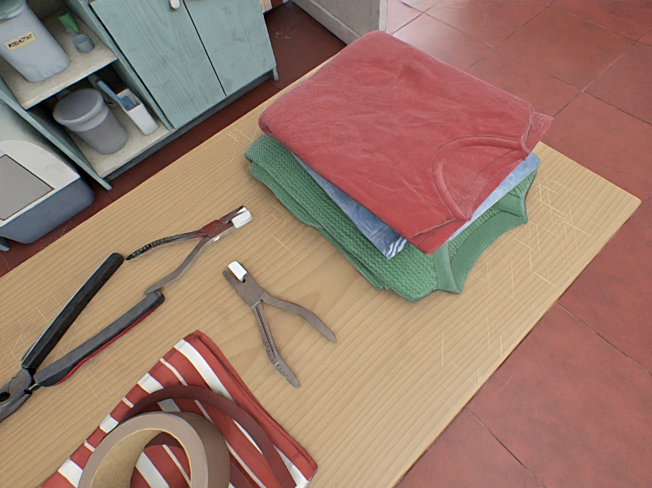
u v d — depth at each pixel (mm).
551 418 947
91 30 1254
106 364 353
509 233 380
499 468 906
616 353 1005
